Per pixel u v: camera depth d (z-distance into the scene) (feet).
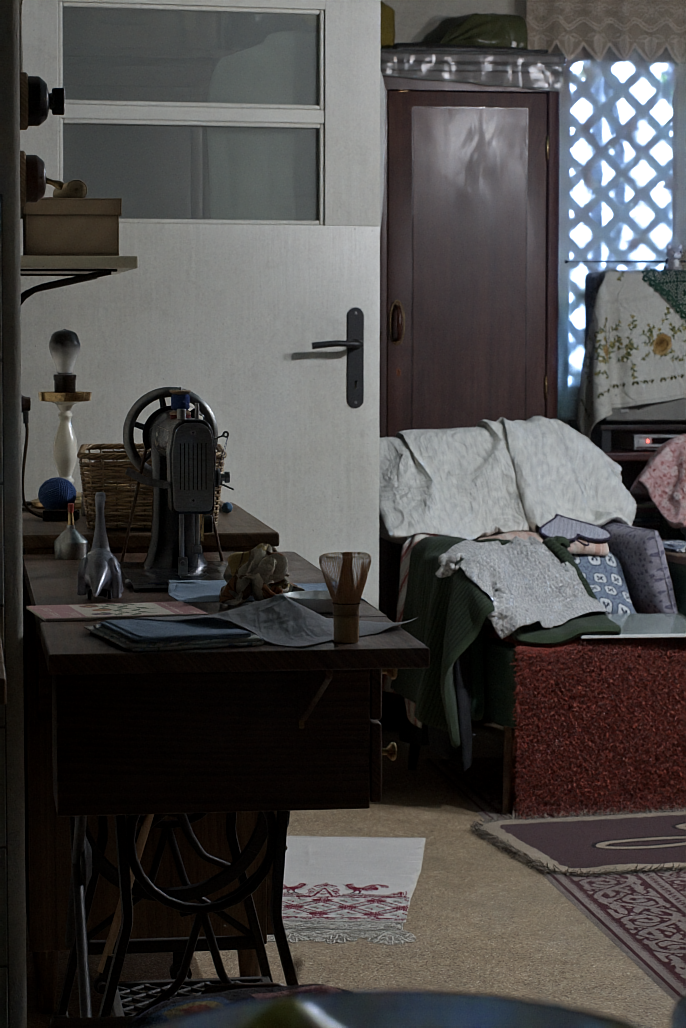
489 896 16.629
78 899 11.893
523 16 24.993
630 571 20.409
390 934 15.578
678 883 16.927
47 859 13.653
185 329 19.428
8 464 10.185
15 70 10.094
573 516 21.004
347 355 19.750
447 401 23.098
